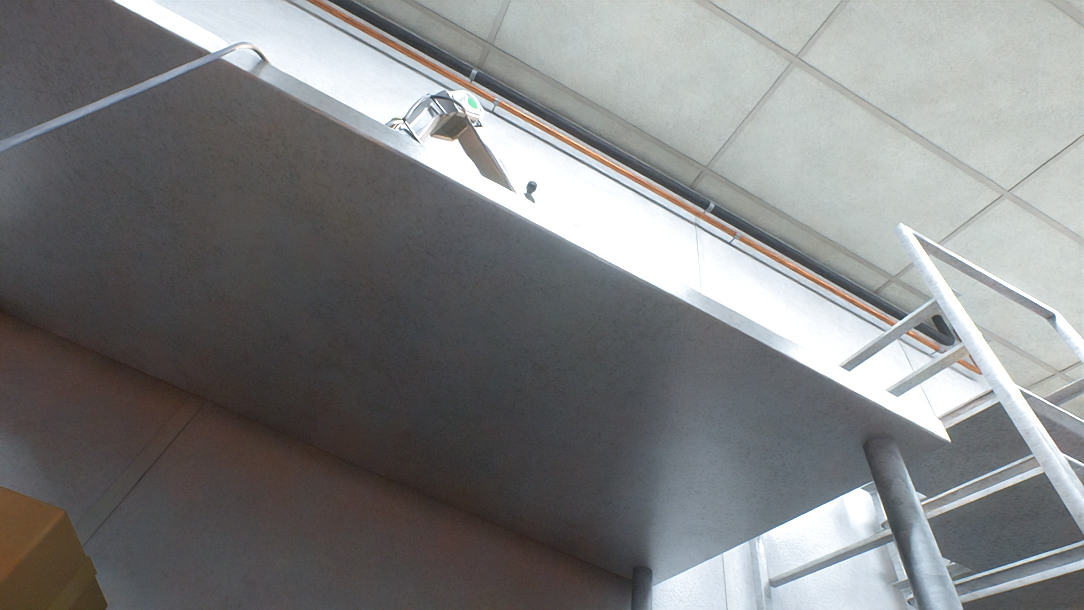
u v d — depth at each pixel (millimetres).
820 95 2329
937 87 2224
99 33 551
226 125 593
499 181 1022
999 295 2773
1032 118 2231
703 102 2442
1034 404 936
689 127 2526
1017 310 2808
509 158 2096
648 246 2122
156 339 889
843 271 2856
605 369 726
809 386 676
